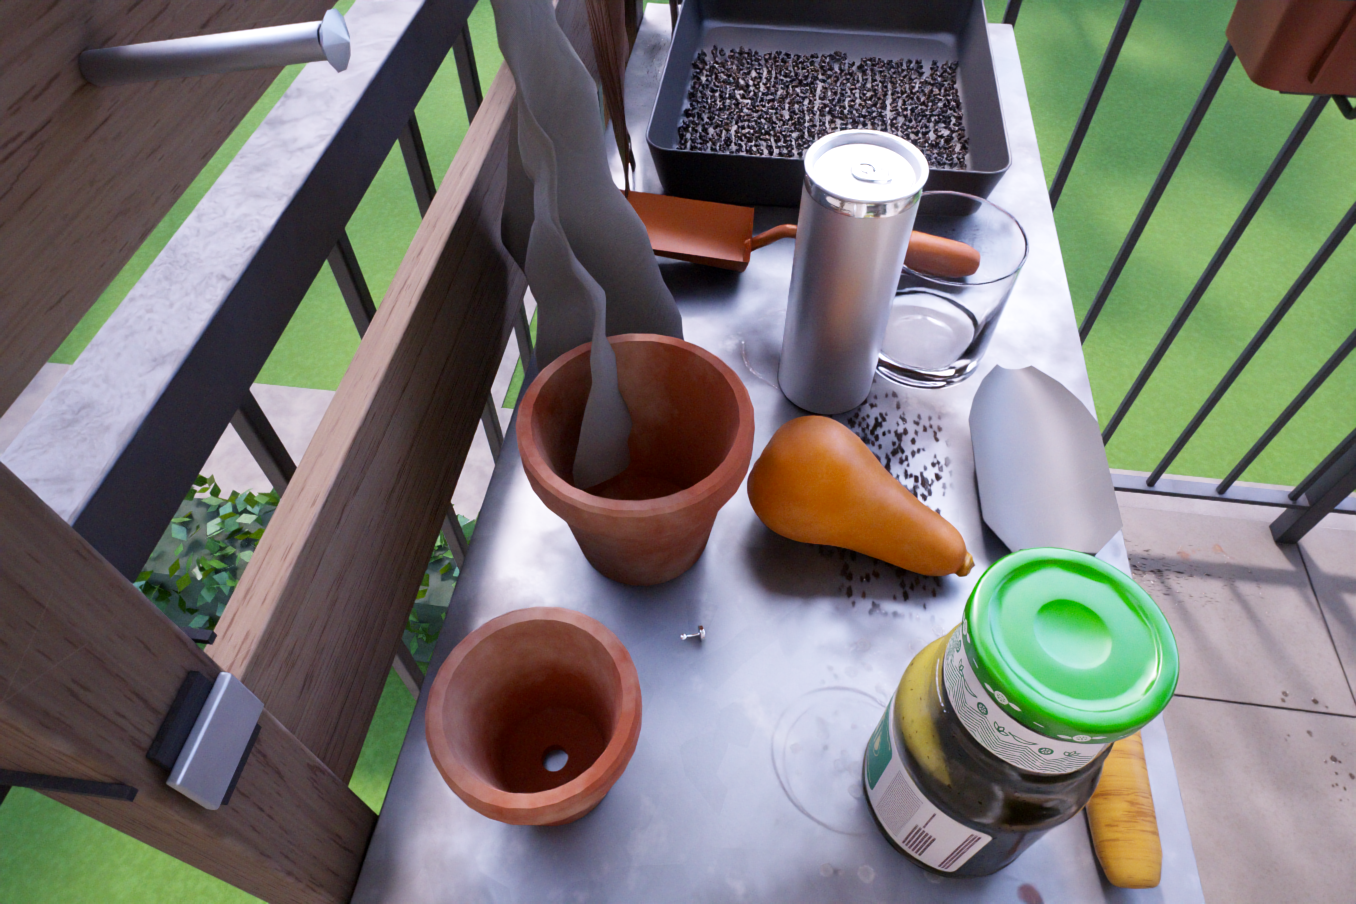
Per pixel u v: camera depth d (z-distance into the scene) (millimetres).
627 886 357
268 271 357
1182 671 1311
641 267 461
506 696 374
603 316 390
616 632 428
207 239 351
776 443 428
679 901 354
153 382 303
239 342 342
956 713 277
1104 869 352
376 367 375
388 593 402
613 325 485
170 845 278
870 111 705
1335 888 1128
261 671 300
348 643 366
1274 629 1354
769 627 430
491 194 490
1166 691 241
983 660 248
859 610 435
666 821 373
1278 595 1391
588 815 375
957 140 689
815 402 502
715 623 431
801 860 363
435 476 447
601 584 445
